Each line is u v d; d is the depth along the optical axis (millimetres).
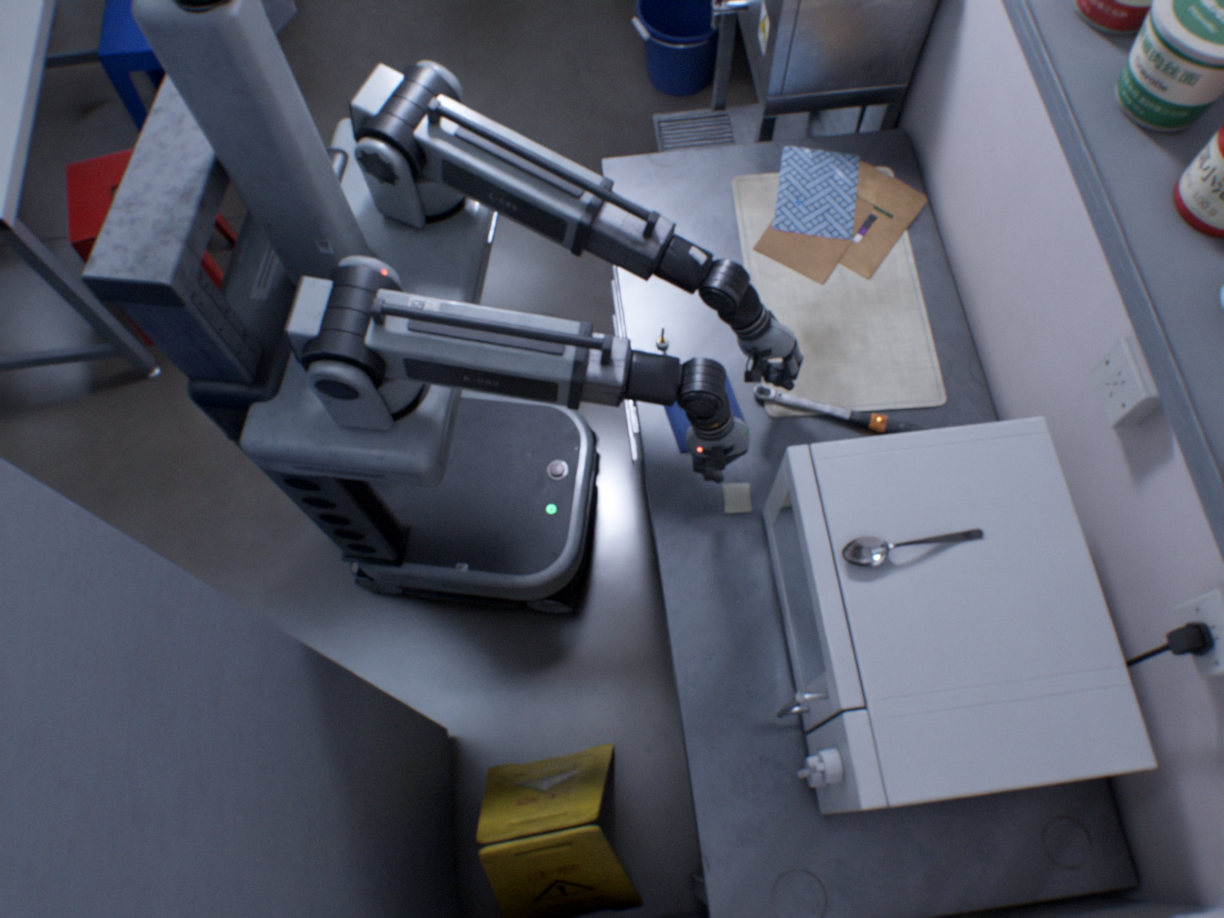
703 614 1395
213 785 868
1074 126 863
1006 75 1371
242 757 944
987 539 1154
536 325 1139
